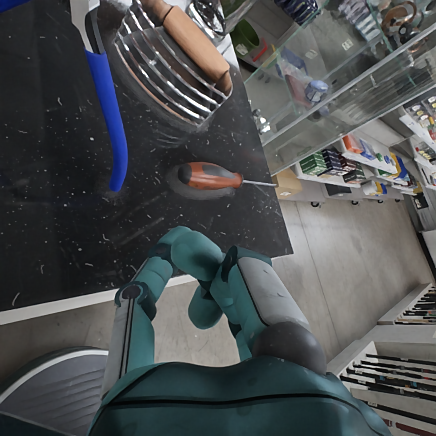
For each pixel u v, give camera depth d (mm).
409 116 1229
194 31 290
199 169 229
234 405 57
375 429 69
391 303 3118
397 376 2053
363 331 2458
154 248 165
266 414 54
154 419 55
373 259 3191
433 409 1435
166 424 54
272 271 106
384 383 1960
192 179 229
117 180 181
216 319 152
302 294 2019
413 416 1269
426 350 1973
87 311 1046
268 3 2171
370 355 2018
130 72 238
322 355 67
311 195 2364
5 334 871
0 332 865
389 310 2999
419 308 3015
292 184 1845
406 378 2008
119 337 113
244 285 95
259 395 57
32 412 674
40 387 698
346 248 2794
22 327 904
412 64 815
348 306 2424
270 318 75
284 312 77
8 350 863
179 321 1288
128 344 109
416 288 3847
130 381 63
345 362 1893
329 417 53
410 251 4368
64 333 975
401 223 4562
